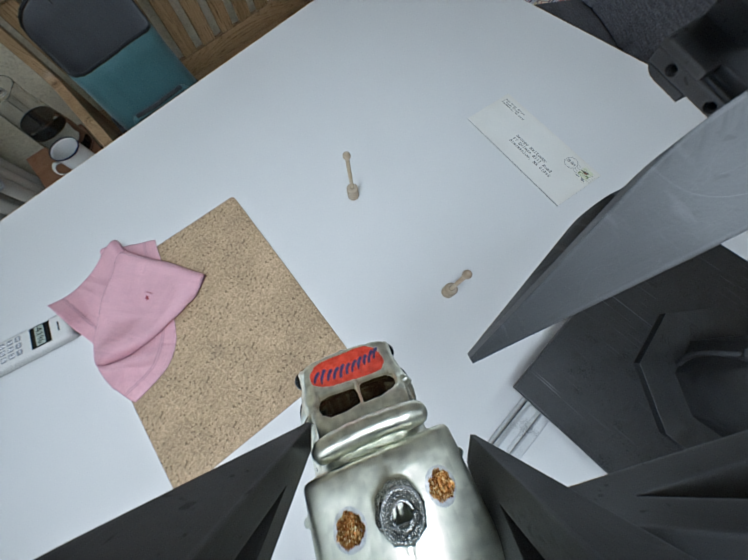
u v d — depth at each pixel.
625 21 0.955
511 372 0.404
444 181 0.500
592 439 0.345
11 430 0.413
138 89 0.772
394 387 0.092
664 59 0.079
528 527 0.055
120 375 0.424
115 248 0.472
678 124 0.512
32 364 0.440
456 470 0.072
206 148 0.545
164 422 0.404
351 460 0.077
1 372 0.421
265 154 0.535
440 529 0.064
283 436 0.074
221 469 0.057
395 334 0.427
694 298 0.387
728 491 0.059
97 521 0.375
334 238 0.478
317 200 0.501
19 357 0.420
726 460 0.062
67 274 0.482
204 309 0.450
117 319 0.442
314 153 0.530
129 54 0.720
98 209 0.517
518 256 0.454
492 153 0.512
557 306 0.060
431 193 0.494
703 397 0.325
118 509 0.378
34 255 0.495
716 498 0.054
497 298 0.436
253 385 0.413
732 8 0.069
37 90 0.865
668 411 0.342
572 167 0.494
